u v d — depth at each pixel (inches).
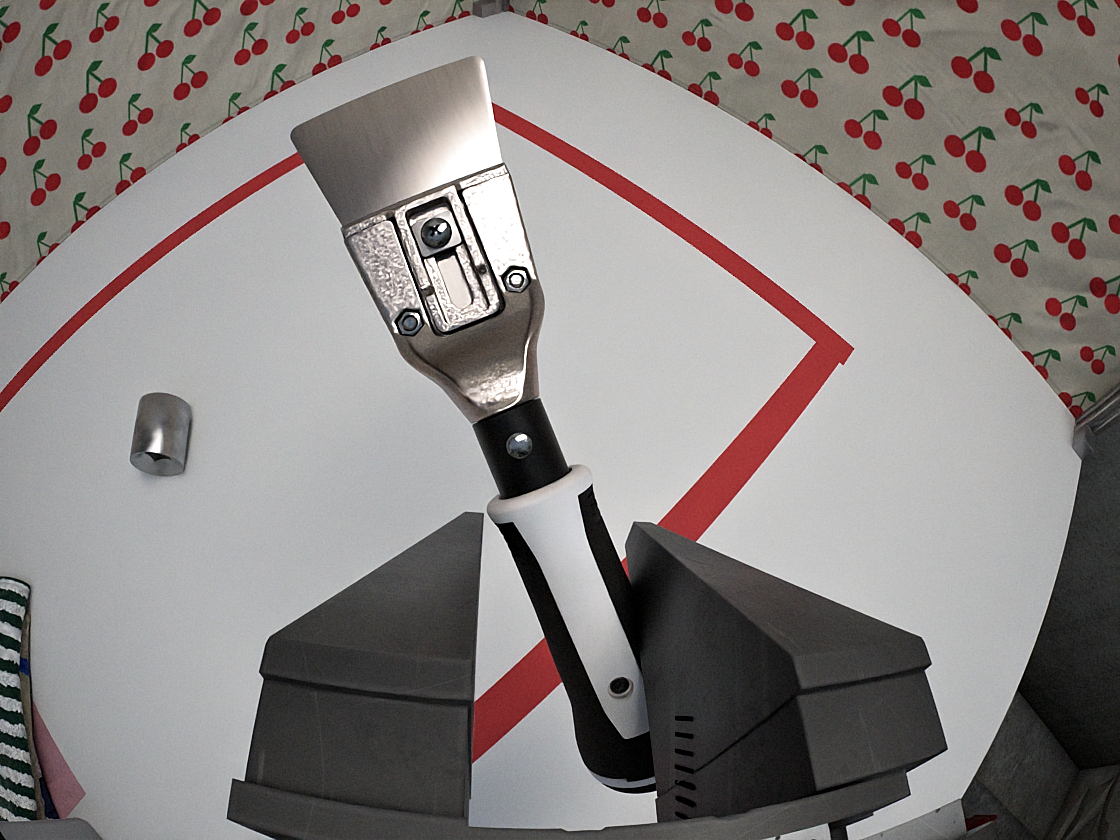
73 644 11.81
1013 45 11.45
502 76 25.28
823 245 21.30
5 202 14.41
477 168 6.03
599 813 11.81
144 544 13.69
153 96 18.31
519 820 11.61
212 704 11.99
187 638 12.69
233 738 11.66
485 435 5.30
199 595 13.30
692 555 4.63
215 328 17.22
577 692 5.39
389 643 2.44
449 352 5.56
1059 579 29.38
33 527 13.18
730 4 20.32
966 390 18.70
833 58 18.83
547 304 18.48
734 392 17.54
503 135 22.68
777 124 23.81
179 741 11.29
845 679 2.43
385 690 2.19
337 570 14.13
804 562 15.17
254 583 13.69
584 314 18.41
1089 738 30.40
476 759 12.27
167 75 18.08
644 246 20.07
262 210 19.91
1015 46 11.40
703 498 15.85
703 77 24.84
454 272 6.07
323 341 17.25
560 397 16.96
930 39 14.48
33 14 8.85
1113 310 14.36
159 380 16.16
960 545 15.67
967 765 12.10
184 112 20.55
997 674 13.54
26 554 12.70
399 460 15.68
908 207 21.27
